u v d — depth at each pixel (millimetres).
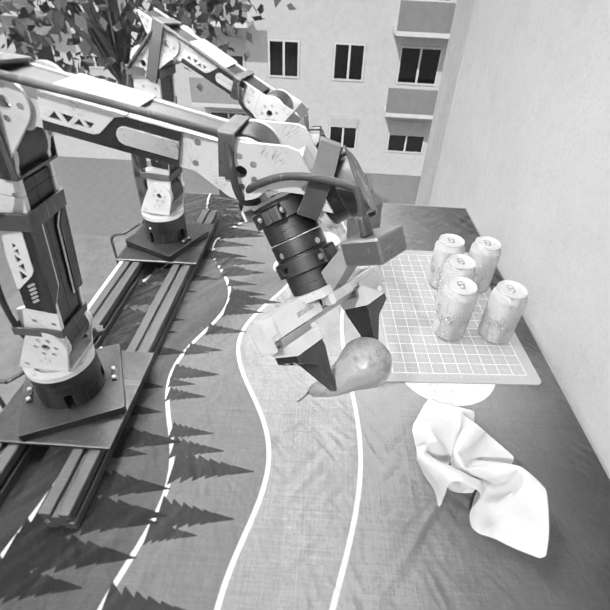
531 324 1035
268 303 920
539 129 1053
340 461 631
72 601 479
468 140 1584
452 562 527
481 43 1503
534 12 1116
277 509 571
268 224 401
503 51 1304
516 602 495
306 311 417
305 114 801
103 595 485
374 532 552
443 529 558
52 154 453
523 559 533
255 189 376
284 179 362
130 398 650
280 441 654
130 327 842
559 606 494
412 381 757
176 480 597
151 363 756
